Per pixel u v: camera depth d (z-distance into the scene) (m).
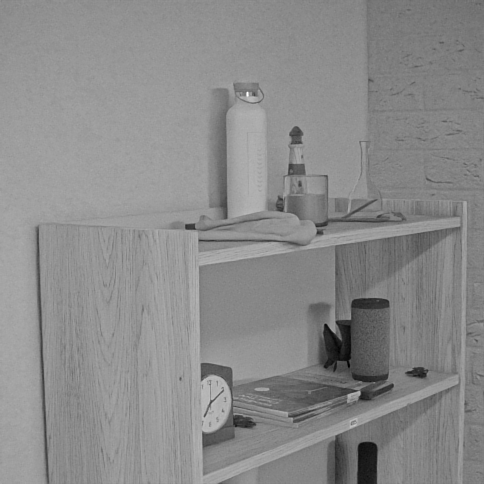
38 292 1.634
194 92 1.900
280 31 2.096
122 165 1.765
